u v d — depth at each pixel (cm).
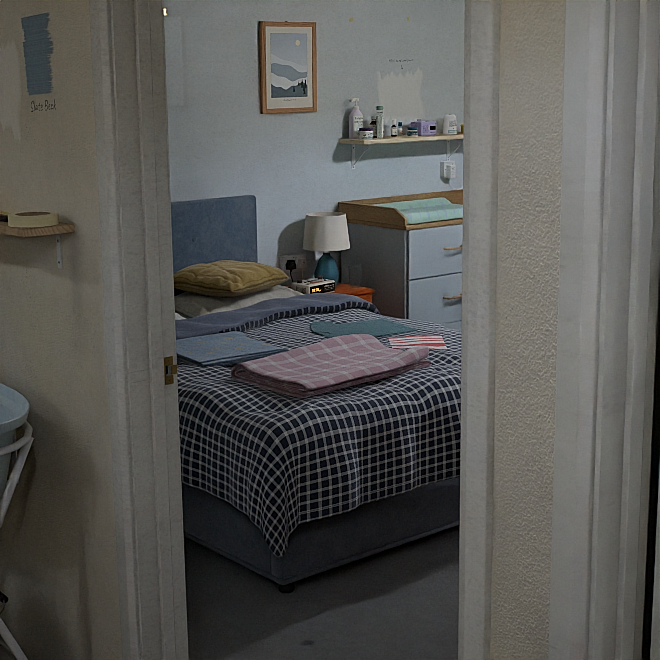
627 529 176.9
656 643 185.3
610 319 168.7
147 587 281.9
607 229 165.5
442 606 387.6
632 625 181.5
